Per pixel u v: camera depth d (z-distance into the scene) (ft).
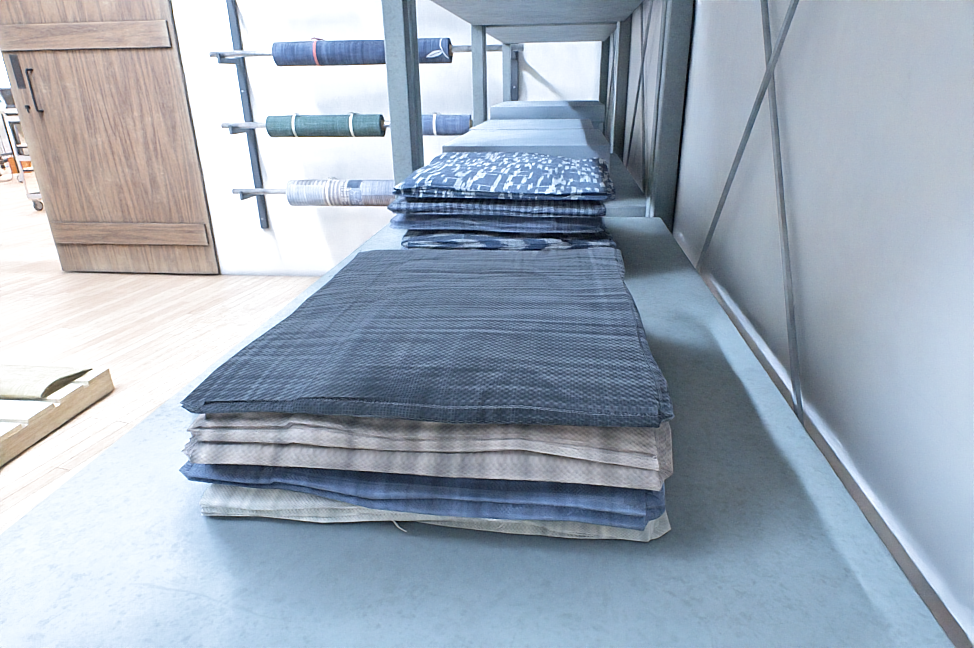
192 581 0.897
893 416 1.077
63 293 11.495
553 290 1.361
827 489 1.074
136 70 11.071
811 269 1.447
